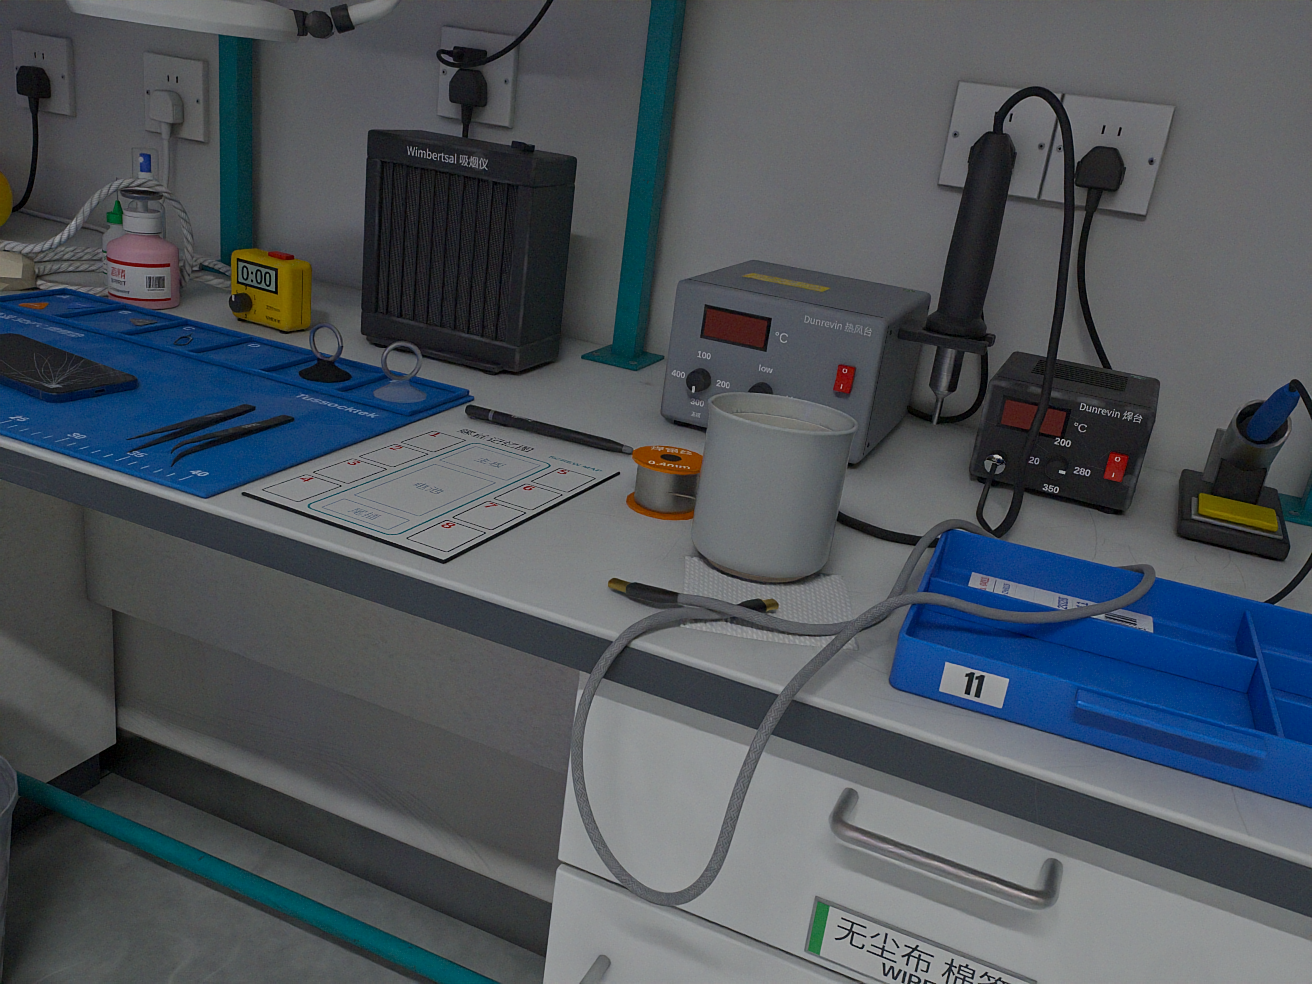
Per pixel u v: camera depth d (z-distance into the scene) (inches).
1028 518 33.87
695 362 36.93
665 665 23.42
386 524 27.39
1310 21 35.50
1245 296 38.08
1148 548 32.73
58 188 57.26
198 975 54.26
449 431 34.41
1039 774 21.01
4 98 57.07
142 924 56.80
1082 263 38.84
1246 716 23.61
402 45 47.78
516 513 29.04
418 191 40.75
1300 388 28.71
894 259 42.19
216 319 43.60
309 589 55.13
